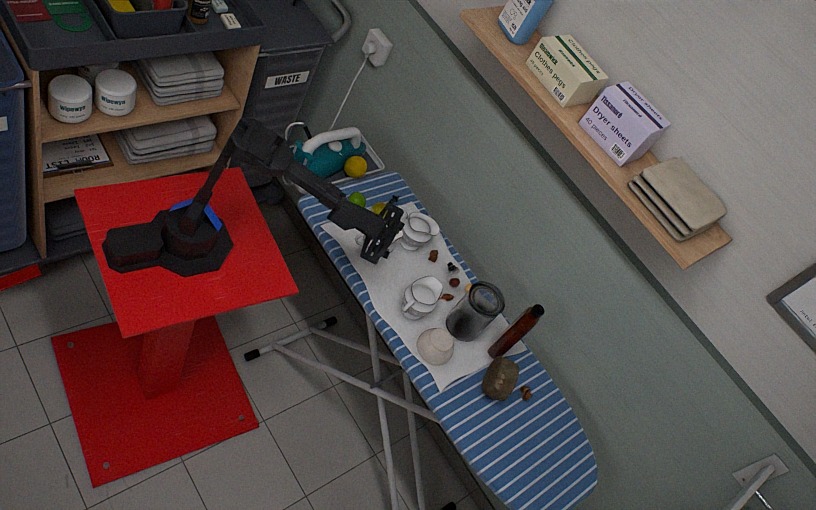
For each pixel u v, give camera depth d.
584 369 1.913
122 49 1.744
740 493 1.488
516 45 1.626
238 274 1.695
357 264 1.835
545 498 1.624
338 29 2.229
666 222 1.399
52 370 2.223
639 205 1.419
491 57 1.854
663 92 1.504
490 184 1.992
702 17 1.394
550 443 1.724
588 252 1.787
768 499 1.587
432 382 1.701
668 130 1.520
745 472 1.607
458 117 2.016
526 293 2.005
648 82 1.525
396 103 2.216
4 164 1.852
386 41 2.147
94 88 2.018
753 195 1.416
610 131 1.466
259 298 1.676
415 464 2.262
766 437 1.547
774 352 1.477
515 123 1.854
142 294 1.566
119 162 2.220
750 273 1.468
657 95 1.517
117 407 2.217
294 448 2.368
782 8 1.278
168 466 2.179
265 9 2.185
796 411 1.476
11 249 2.233
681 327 1.636
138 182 1.748
